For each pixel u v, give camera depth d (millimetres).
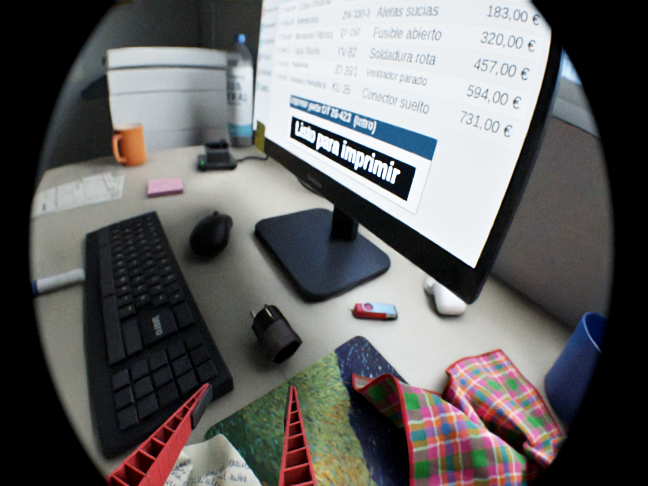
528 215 404
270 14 448
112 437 183
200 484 167
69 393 208
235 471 177
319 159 383
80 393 213
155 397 213
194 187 617
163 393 215
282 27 421
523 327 361
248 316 326
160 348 254
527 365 306
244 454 202
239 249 437
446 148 227
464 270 229
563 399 242
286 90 434
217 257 413
